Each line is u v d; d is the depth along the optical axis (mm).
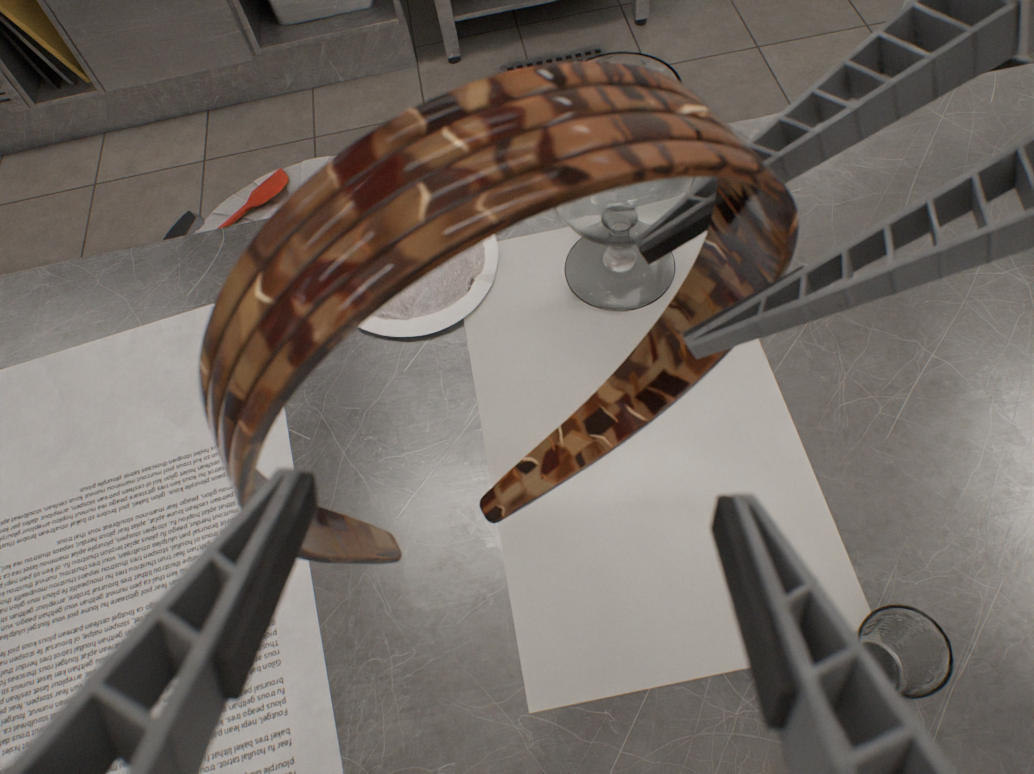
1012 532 402
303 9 1956
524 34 2138
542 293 517
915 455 430
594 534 425
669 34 2070
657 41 2060
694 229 198
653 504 431
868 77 184
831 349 471
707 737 367
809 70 1937
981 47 177
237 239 575
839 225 521
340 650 408
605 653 392
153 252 578
